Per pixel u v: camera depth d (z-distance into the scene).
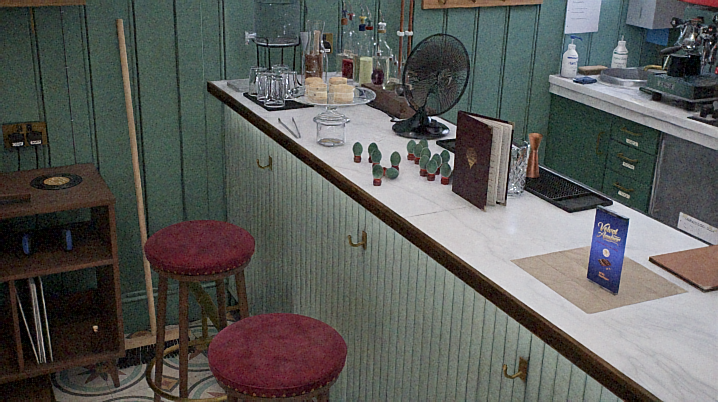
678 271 1.810
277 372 1.945
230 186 3.486
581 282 1.766
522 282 1.759
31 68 3.044
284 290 3.070
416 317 2.192
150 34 3.197
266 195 3.104
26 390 3.147
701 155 3.460
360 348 2.544
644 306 1.678
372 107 3.056
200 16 3.245
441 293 2.062
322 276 2.727
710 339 1.565
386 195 2.216
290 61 3.497
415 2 3.675
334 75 3.538
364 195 2.220
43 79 3.076
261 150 3.086
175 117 3.350
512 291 1.719
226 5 3.293
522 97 4.127
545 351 1.719
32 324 3.101
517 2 3.901
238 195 3.410
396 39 3.693
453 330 2.033
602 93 3.841
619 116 3.807
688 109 3.561
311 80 2.848
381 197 2.201
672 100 3.735
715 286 1.750
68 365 3.012
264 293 3.281
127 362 3.301
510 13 3.926
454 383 2.066
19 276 2.824
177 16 3.204
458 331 2.015
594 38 4.211
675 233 2.038
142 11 3.155
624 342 1.543
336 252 2.601
